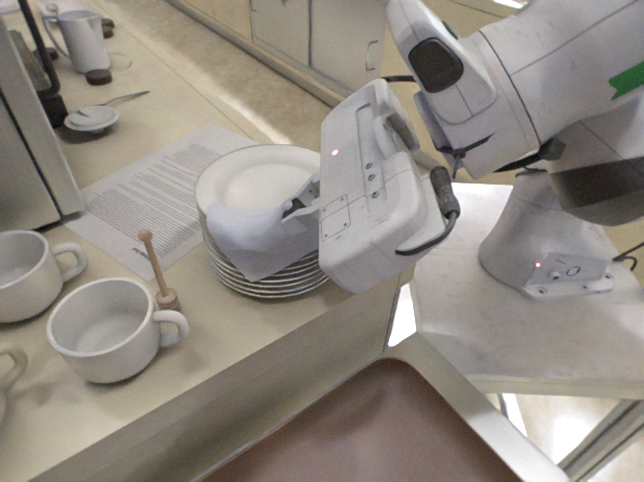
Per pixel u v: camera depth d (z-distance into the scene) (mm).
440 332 664
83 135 705
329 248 274
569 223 655
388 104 334
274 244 383
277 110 2724
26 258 464
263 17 2980
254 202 438
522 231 686
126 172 631
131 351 361
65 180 508
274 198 443
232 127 737
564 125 274
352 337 531
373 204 279
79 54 850
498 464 397
